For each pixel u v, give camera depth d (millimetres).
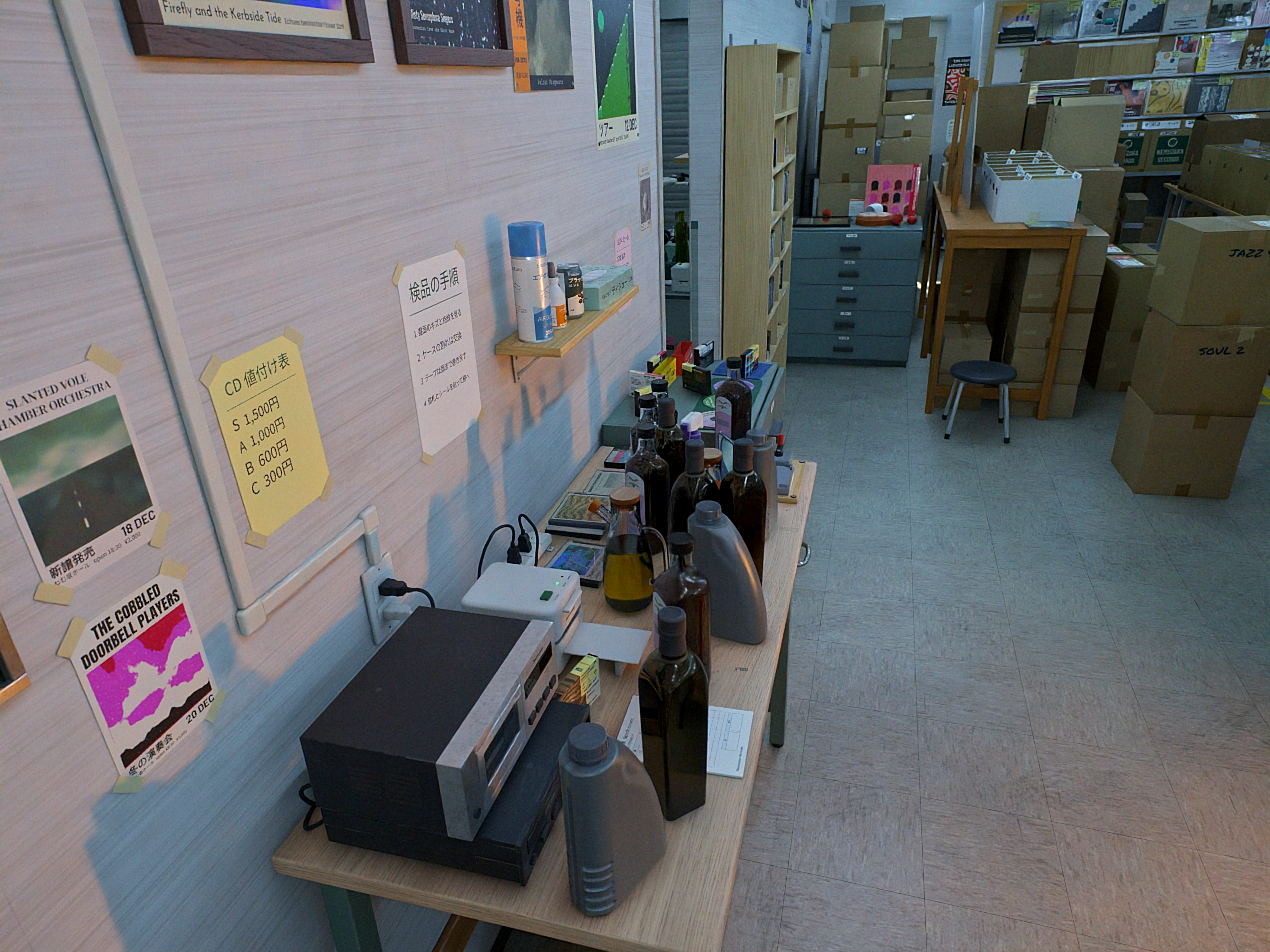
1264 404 4501
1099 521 3425
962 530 3395
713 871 982
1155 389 3475
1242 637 2717
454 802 908
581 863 901
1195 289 3242
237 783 975
